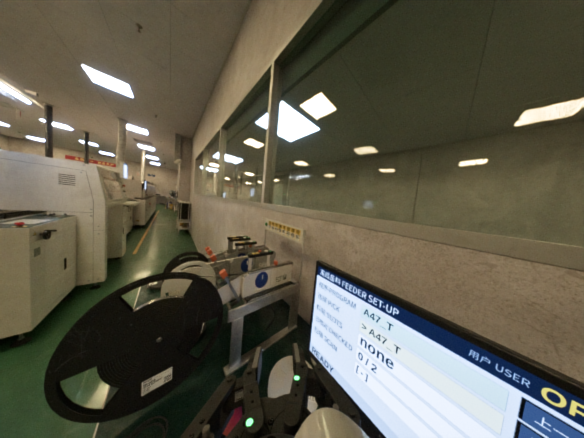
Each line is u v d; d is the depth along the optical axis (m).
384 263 0.518
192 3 1.597
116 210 2.552
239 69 1.738
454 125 1.359
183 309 0.421
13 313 1.146
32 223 1.258
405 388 0.299
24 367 1.063
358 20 0.723
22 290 1.161
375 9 0.662
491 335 0.344
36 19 1.960
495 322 0.340
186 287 0.554
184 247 3.742
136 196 5.048
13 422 0.825
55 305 1.458
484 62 0.813
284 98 1.275
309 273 0.789
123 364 0.350
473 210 1.516
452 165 1.639
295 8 0.949
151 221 6.196
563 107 1.033
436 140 1.642
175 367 0.423
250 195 5.729
